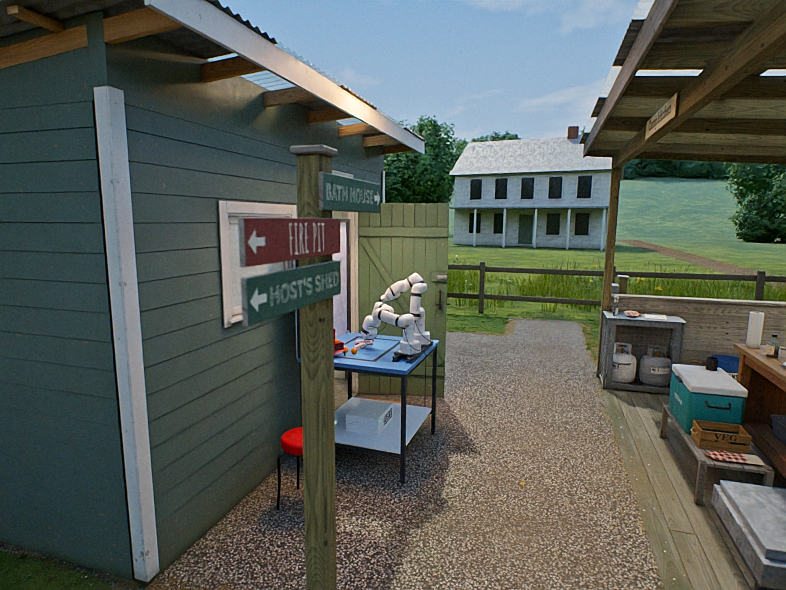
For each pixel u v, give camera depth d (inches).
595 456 152.94
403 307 196.78
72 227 89.74
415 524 118.17
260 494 130.56
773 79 108.06
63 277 92.10
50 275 93.06
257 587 97.42
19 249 94.52
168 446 101.20
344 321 171.62
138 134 89.43
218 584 98.11
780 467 128.73
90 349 92.84
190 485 108.37
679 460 150.67
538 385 218.89
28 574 100.24
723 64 82.15
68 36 83.58
